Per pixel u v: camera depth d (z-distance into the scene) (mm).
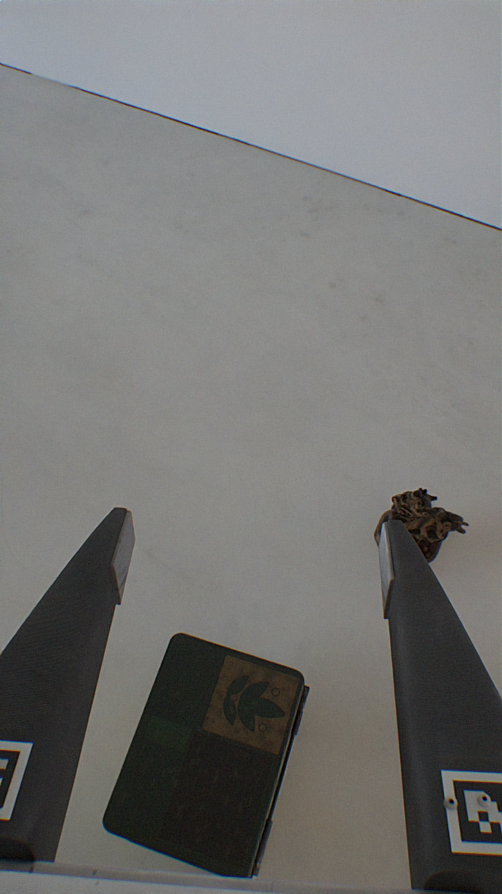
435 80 492
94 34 607
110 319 519
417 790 146
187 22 554
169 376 492
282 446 461
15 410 480
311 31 509
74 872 138
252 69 558
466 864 130
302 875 338
